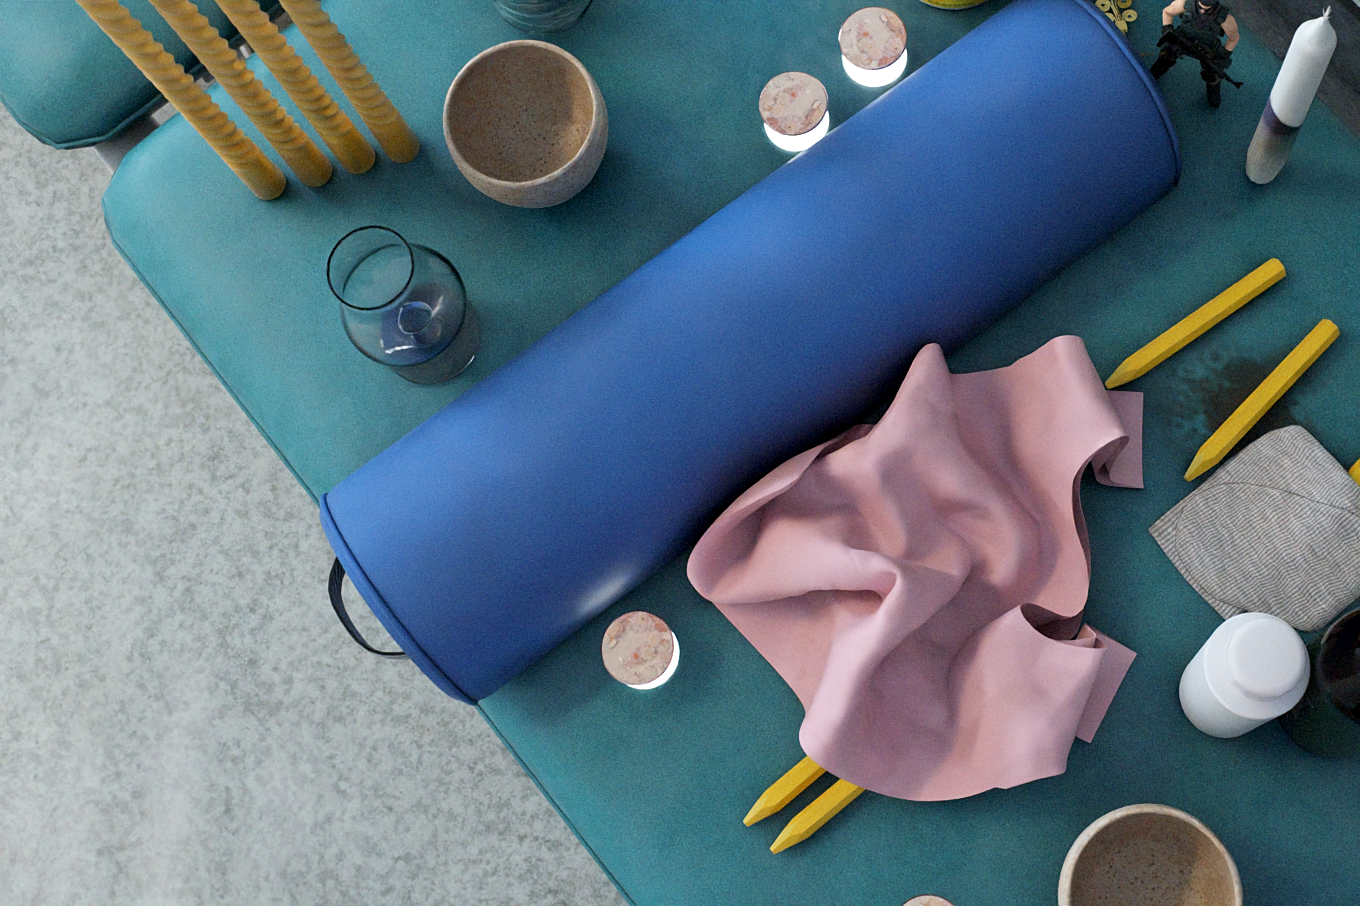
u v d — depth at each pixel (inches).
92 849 58.07
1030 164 38.14
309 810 58.08
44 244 63.28
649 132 41.94
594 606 38.42
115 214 42.82
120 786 58.53
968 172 37.94
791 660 38.66
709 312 37.34
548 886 57.18
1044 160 38.20
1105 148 38.57
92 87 43.41
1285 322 40.21
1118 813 35.22
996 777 36.34
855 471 37.52
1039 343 40.33
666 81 42.26
